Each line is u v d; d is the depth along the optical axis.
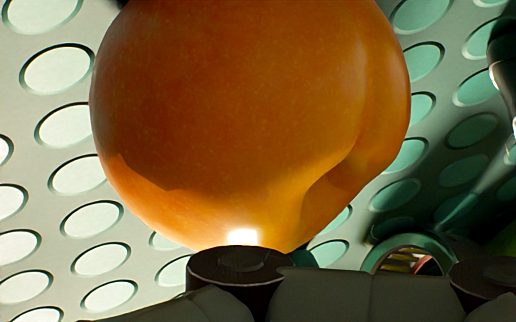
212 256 0.181
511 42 0.448
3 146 0.403
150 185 0.332
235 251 0.183
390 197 0.523
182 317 0.166
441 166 0.518
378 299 0.172
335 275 0.175
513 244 0.555
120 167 0.339
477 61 0.466
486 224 0.577
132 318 0.163
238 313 0.171
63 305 0.496
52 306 0.493
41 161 0.417
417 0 0.423
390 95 0.339
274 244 0.339
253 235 0.332
